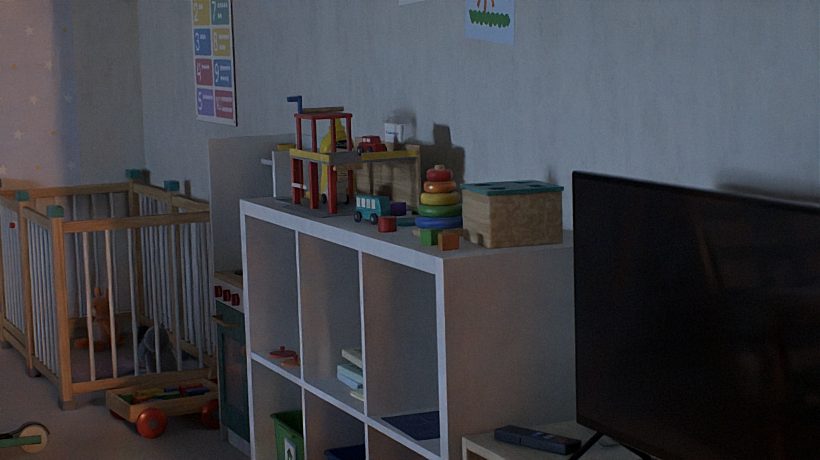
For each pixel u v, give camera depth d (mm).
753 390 2274
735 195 2280
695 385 2409
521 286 3004
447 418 2972
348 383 3626
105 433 4868
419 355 3381
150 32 6201
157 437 4802
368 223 3471
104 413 5121
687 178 2889
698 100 2837
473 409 2991
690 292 2401
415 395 3387
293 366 3854
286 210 3756
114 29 6325
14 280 5906
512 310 3002
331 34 4444
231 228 4664
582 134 3221
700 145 2843
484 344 2986
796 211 2153
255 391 4060
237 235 4674
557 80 3297
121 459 4570
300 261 3662
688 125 2872
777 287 2204
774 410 2232
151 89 6255
